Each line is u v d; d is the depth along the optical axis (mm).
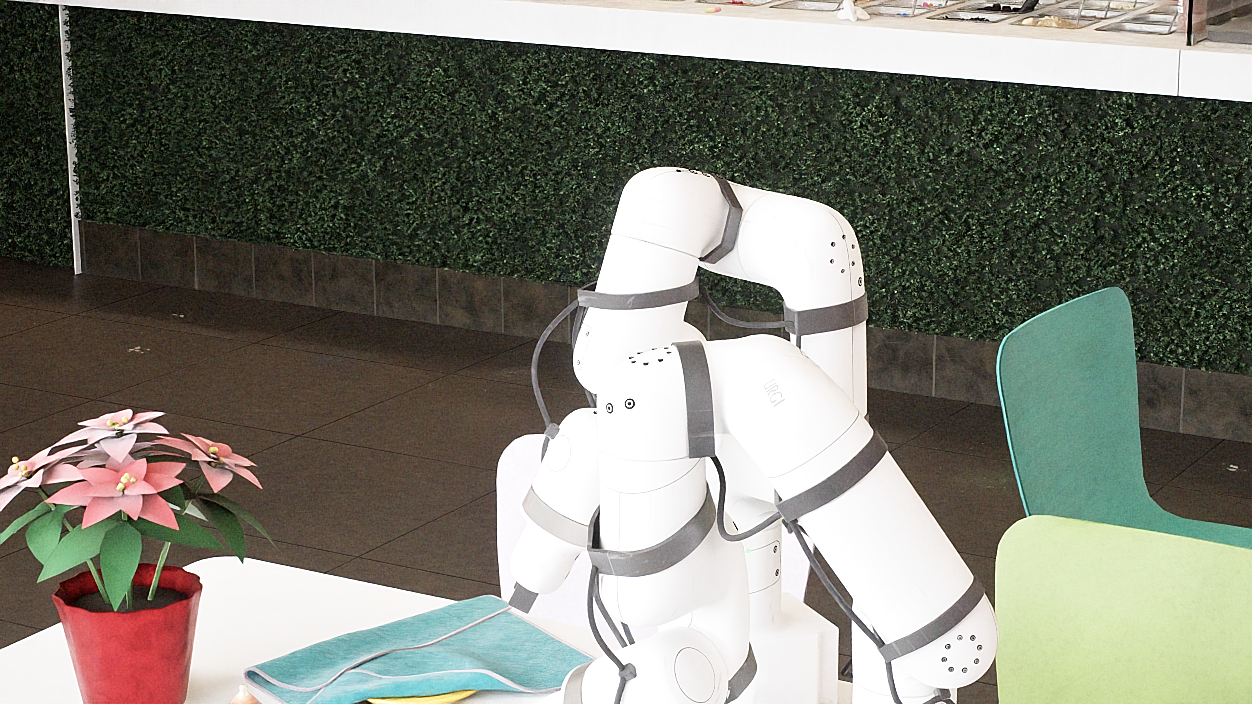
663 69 6424
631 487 1943
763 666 2409
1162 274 5909
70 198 7466
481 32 6582
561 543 2277
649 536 1949
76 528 2393
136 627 2431
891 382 6302
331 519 5407
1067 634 2873
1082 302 3825
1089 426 3837
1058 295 6047
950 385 6224
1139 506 3911
